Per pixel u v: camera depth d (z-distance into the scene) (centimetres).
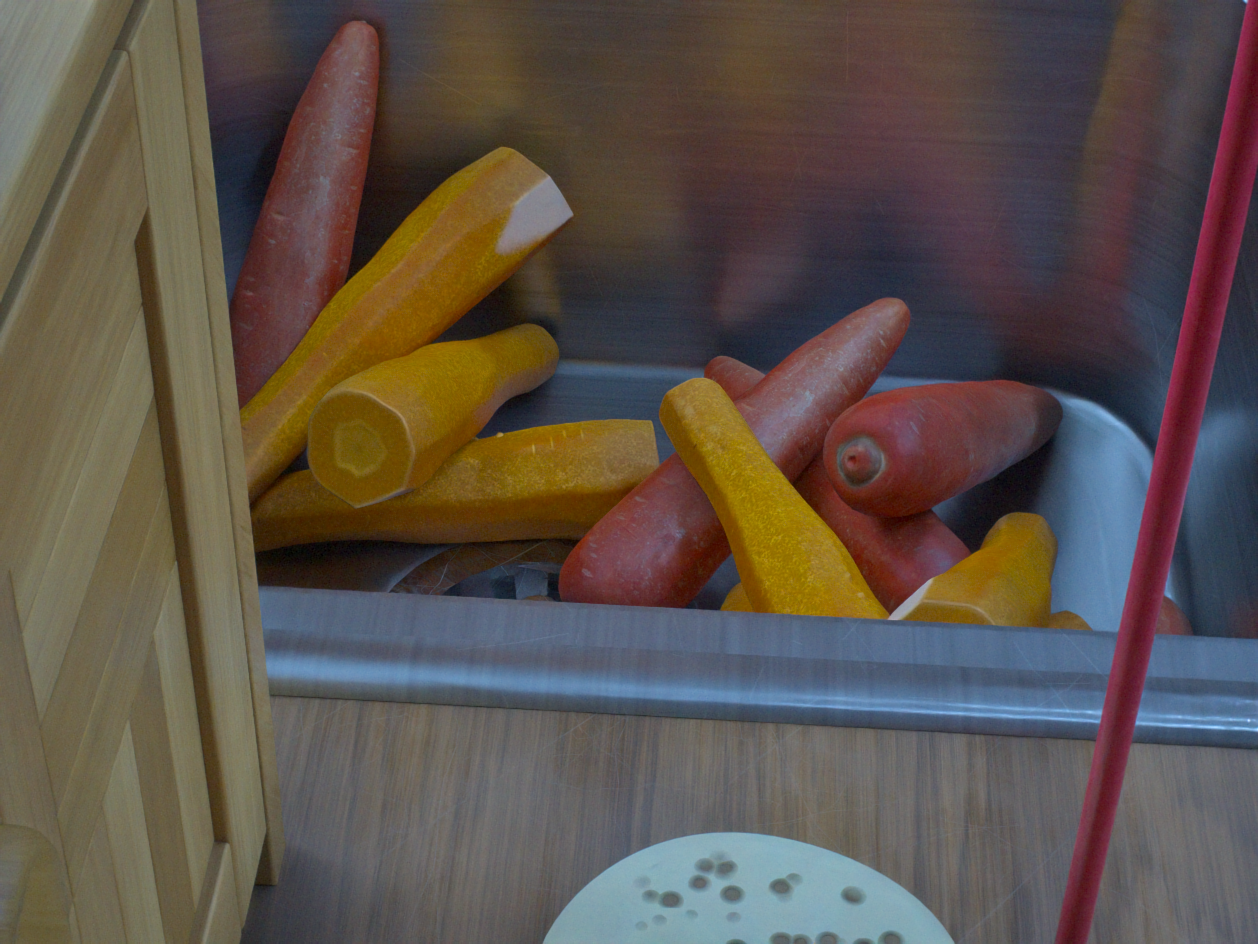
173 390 36.9
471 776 50.7
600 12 81.3
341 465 74.2
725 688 52.3
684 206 85.5
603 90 83.0
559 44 82.1
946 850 49.4
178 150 36.2
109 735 35.1
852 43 81.5
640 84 82.8
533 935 47.5
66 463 31.9
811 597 69.9
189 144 37.2
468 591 80.6
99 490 33.7
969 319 87.5
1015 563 69.8
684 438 76.0
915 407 74.8
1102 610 80.1
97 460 33.5
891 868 49.0
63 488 31.8
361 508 79.9
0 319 28.2
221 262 39.8
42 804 31.6
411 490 74.5
